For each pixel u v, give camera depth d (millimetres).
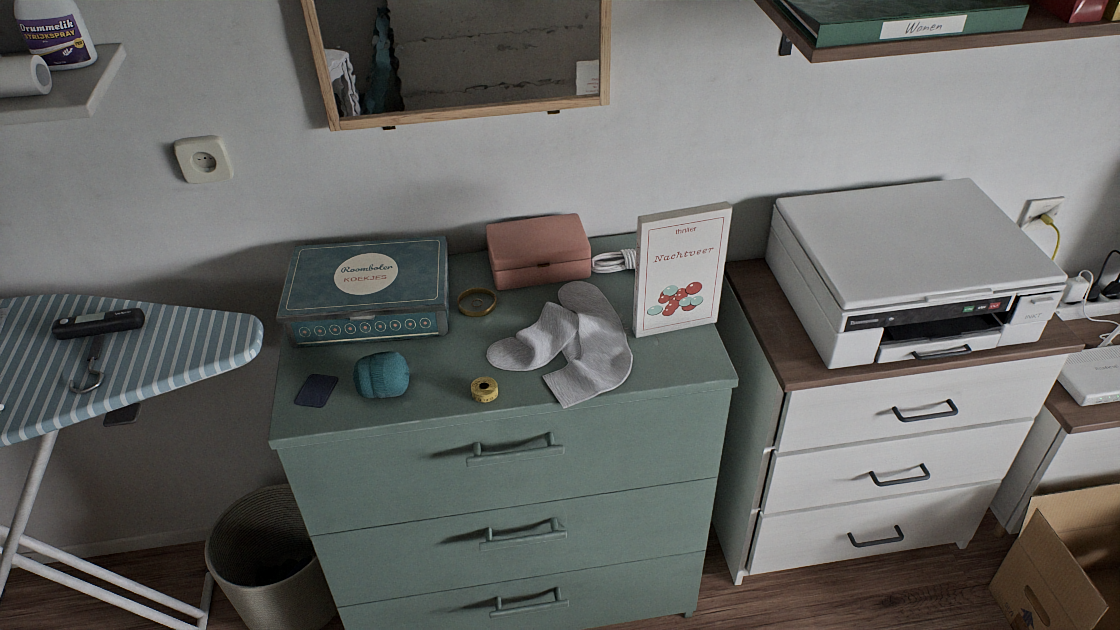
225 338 1360
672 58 1443
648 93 1479
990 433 1680
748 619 1888
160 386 1290
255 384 1778
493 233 1547
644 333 1425
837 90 1537
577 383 1344
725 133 1558
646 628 1877
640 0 1367
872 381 1513
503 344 1418
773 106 1537
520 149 1511
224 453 1899
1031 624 1785
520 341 1423
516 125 1478
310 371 1382
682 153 1572
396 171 1500
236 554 1905
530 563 1612
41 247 1485
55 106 1120
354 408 1318
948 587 1938
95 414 1261
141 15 1259
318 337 1411
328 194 1508
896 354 1484
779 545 1830
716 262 1362
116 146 1386
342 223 1553
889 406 1569
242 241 1543
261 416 1842
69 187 1420
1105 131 1700
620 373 1357
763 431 1617
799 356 1527
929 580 1952
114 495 1931
